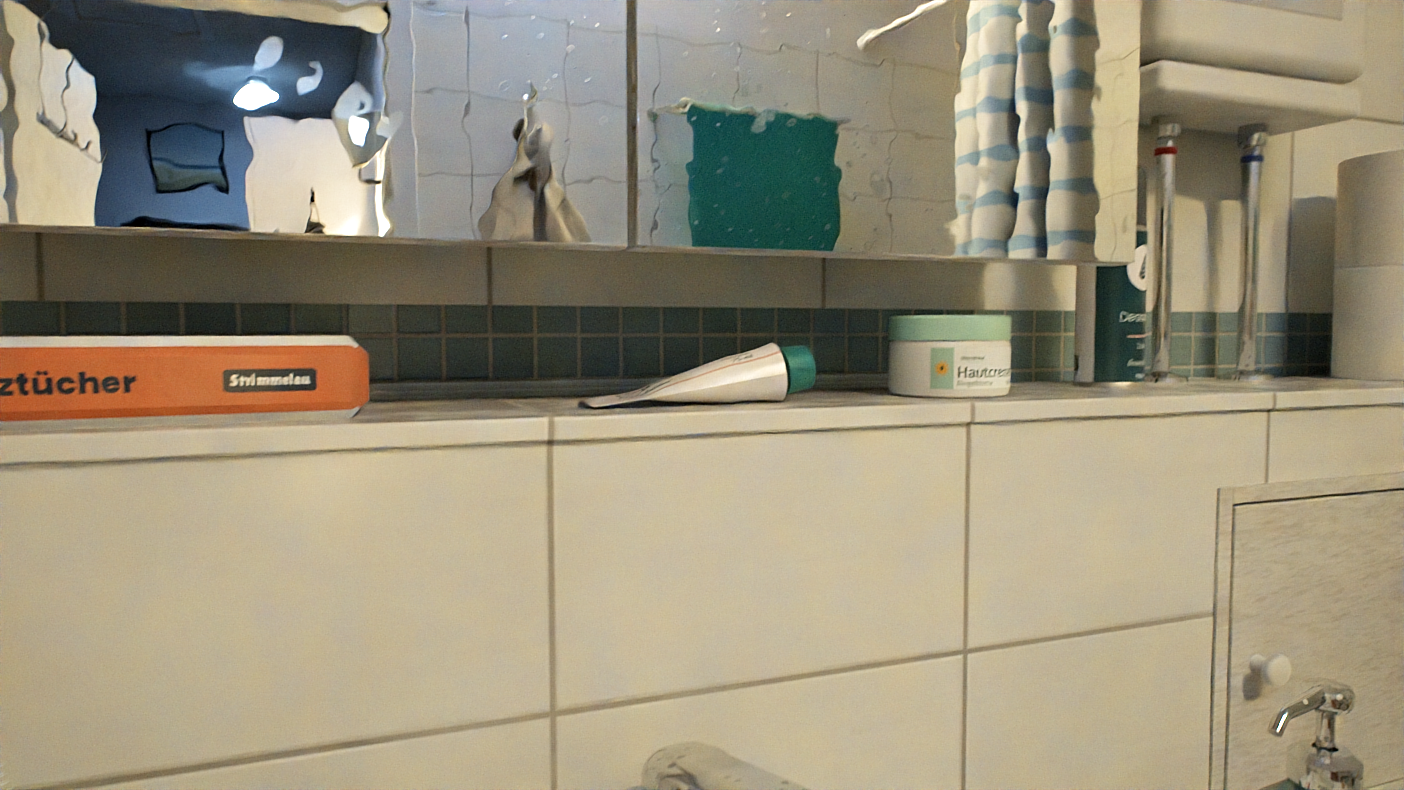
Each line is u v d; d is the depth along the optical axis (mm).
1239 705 659
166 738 417
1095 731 616
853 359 739
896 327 618
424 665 456
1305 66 774
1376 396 694
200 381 429
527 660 475
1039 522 590
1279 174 900
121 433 401
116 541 406
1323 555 682
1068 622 603
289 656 434
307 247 591
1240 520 649
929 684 566
